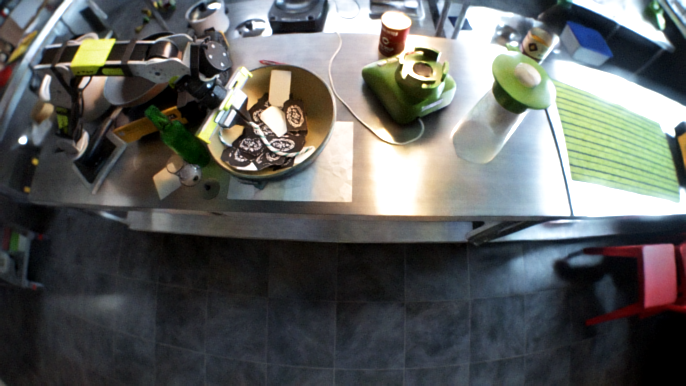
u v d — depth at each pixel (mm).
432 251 1365
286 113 624
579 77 755
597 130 683
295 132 622
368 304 1287
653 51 1261
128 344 1177
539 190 622
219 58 433
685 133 617
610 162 648
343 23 1608
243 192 620
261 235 1190
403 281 1320
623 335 1157
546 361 1159
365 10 1655
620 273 1288
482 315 1258
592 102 718
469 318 1256
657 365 951
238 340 1222
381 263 1349
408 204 611
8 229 1155
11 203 1435
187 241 1376
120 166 646
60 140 478
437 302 1285
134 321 1223
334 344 1226
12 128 1723
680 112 753
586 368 1119
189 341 1209
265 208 609
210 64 414
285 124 624
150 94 544
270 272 1333
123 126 585
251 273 1330
